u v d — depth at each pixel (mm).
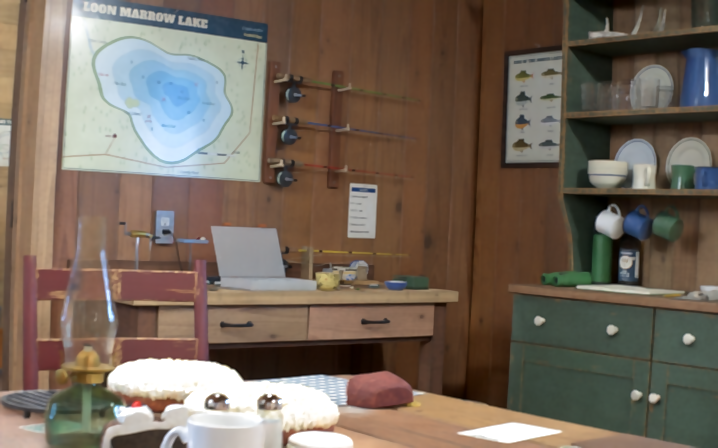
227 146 3966
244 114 4006
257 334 3484
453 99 4656
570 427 1727
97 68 3632
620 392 3494
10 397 1641
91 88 3622
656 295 3523
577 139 4027
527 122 4511
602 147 4120
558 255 4362
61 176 3570
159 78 3782
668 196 3754
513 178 4575
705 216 3784
